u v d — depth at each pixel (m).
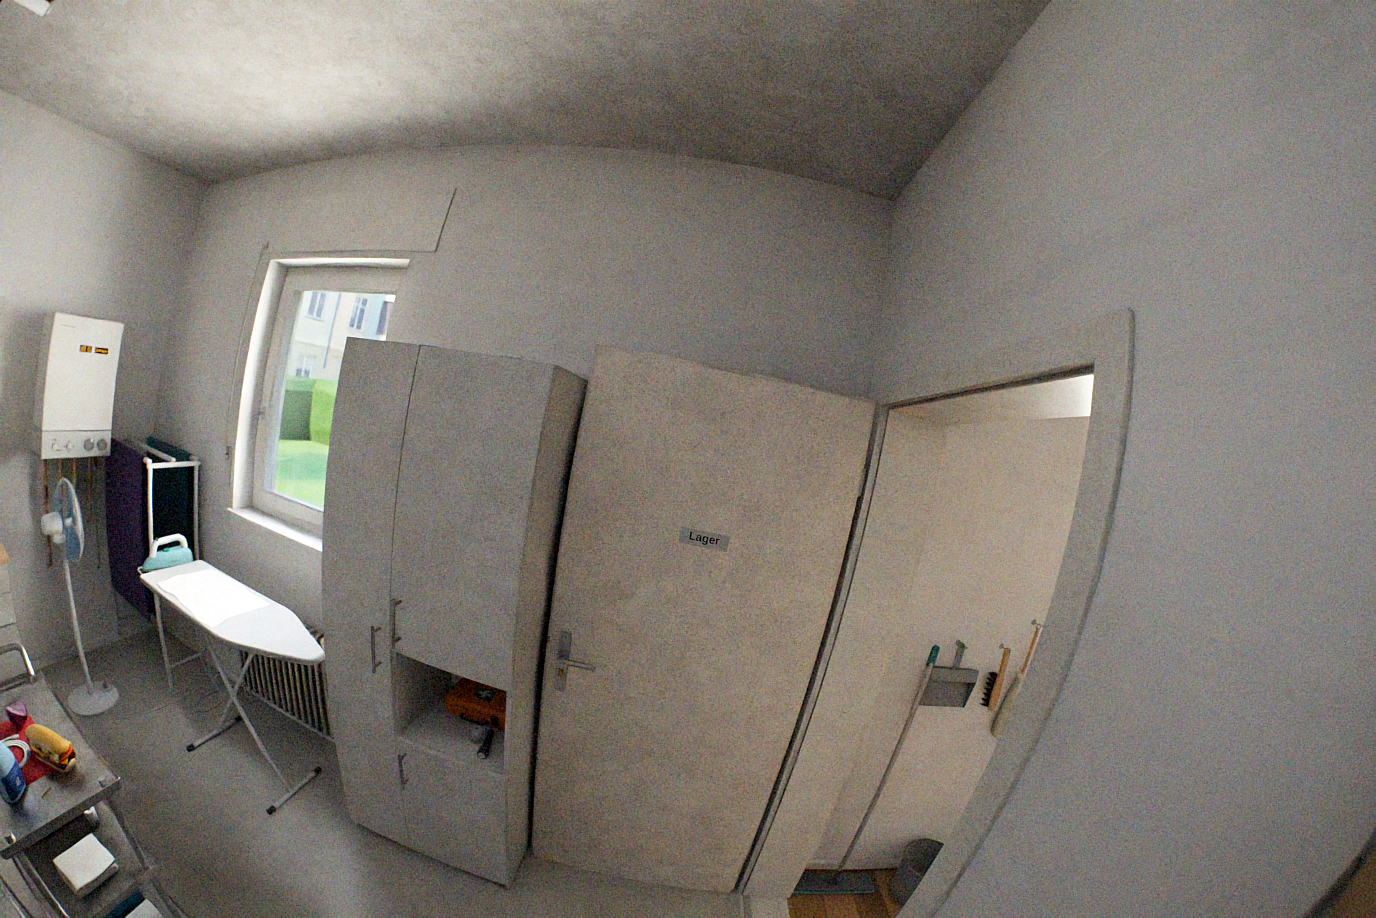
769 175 1.505
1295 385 0.195
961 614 1.585
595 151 1.510
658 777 1.438
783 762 1.486
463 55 0.964
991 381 0.768
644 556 1.391
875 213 1.505
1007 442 1.544
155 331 1.501
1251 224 0.222
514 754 1.275
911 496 1.364
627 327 1.549
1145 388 0.403
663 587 1.395
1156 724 0.290
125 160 0.895
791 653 1.400
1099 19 0.362
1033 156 0.635
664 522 1.383
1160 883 0.191
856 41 0.798
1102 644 0.407
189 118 0.891
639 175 1.514
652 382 1.360
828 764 1.424
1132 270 0.420
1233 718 0.204
